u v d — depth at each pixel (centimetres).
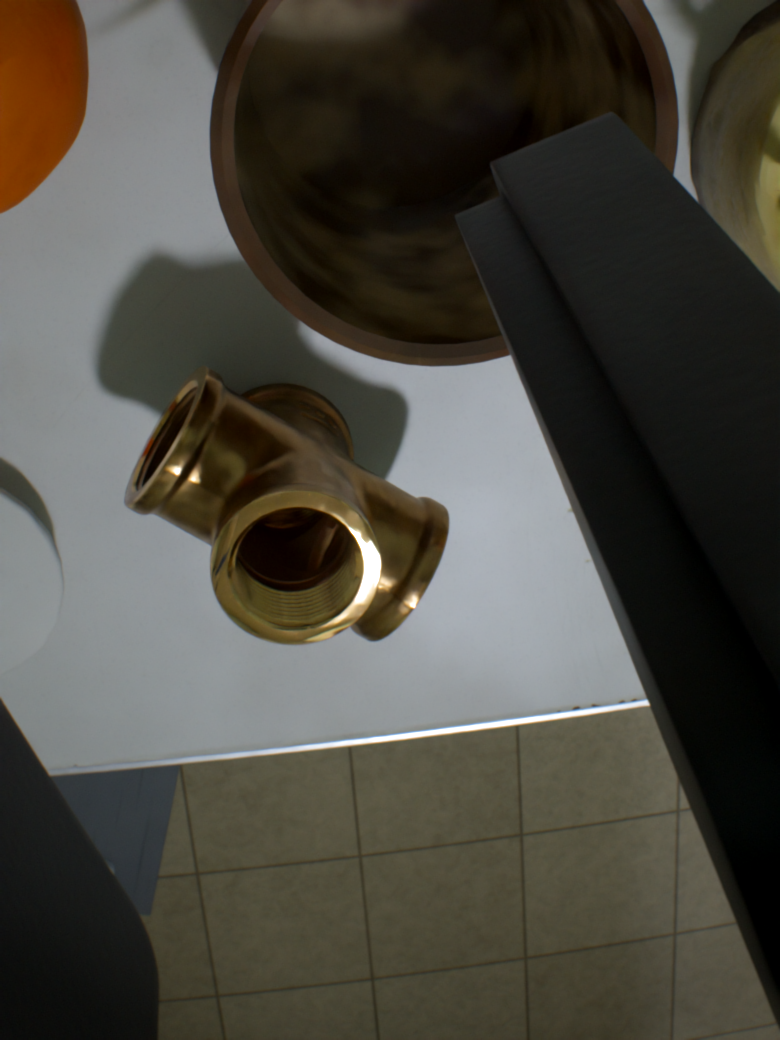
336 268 30.1
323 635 31.8
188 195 35.4
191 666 38.6
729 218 34.7
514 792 142.2
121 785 136.2
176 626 38.3
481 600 38.9
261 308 36.3
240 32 25.7
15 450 36.6
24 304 35.7
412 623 38.9
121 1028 6.4
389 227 33.9
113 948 6.8
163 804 137.2
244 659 38.7
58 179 35.0
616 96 29.1
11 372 36.1
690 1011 152.5
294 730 39.4
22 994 5.7
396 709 39.5
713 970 151.2
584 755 141.9
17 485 36.8
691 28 35.6
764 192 33.0
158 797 137.0
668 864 146.6
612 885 146.5
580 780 142.6
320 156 34.9
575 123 31.6
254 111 34.1
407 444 37.6
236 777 138.6
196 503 32.5
